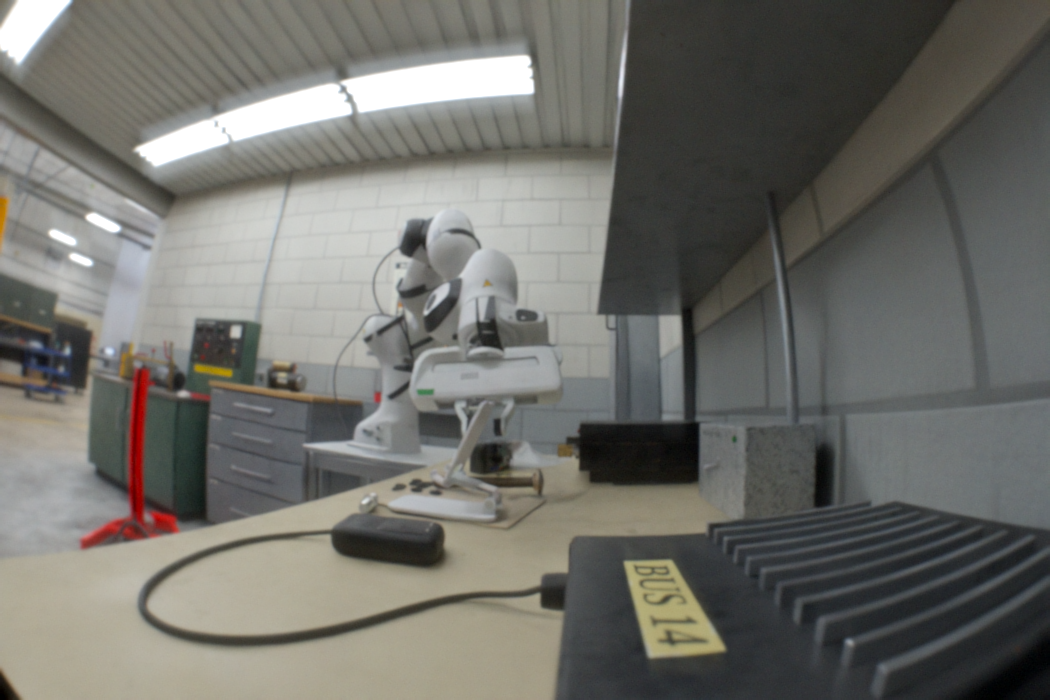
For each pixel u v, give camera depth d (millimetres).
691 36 263
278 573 200
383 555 261
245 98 2151
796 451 377
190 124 2275
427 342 1150
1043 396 128
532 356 536
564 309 2605
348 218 2936
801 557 129
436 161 2992
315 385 2609
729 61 282
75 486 1473
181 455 1853
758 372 620
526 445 986
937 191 231
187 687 72
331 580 211
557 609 168
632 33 267
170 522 1548
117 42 1319
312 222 2966
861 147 329
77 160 1976
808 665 65
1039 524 107
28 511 860
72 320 11517
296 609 163
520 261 2715
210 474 1905
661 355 1507
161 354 2809
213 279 2941
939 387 230
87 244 11896
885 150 291
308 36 1764
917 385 258
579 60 2080
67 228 10577
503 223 2798
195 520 1873
